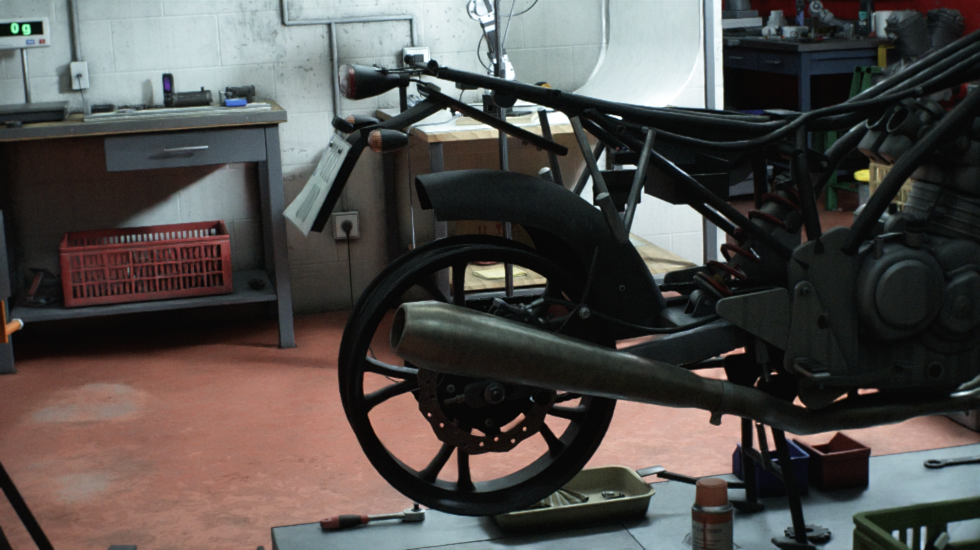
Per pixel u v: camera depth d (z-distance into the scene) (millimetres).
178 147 5442
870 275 2585
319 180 2523
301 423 4670
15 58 5812
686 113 2712
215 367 5414
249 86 6017
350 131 2485
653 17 5685
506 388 2567
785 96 10295
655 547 2743
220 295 5648
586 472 3049
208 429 4653
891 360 2669
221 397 5012
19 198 5905
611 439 4363
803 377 2592
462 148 6241
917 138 2641
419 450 4347
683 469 4071
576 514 2859
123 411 4898
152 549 3668
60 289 5913
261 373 5299
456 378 2536
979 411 4238
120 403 4996
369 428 2566
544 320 2527
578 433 2653
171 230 5937
